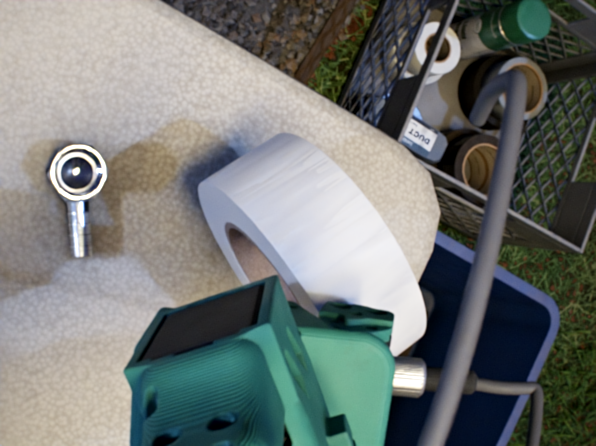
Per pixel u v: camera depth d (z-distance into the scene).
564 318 1.381
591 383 1.411
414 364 0.207
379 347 0.185
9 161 0.350
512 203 1.238
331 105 0.407
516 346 1.063
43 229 0.357
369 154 0.414
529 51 1.333
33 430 0.358
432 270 1.114
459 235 1.294
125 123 0.369
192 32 0.379
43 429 0.360
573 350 1.392
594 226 1.397
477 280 0.090
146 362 0.142
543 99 1.213
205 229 0.385
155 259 0.376
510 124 0.100
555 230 1.106
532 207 1.345
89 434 0.367
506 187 0.095
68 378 0.363
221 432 0.119
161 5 0.374
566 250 1.060
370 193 0.415
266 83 0.393
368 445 0.189
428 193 0.428
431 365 1.203
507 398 1.028
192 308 0.172
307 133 0.401
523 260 1.343
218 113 0.385
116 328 0.371
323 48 1.190
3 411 0.353
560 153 1.176
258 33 1.158
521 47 1.326
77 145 0.361
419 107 1.246
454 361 0.087
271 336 0.141
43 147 0.356
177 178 0.379
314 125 0.403
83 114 0.362
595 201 1.050
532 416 0.203
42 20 0.353
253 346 0.138
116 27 0.365
